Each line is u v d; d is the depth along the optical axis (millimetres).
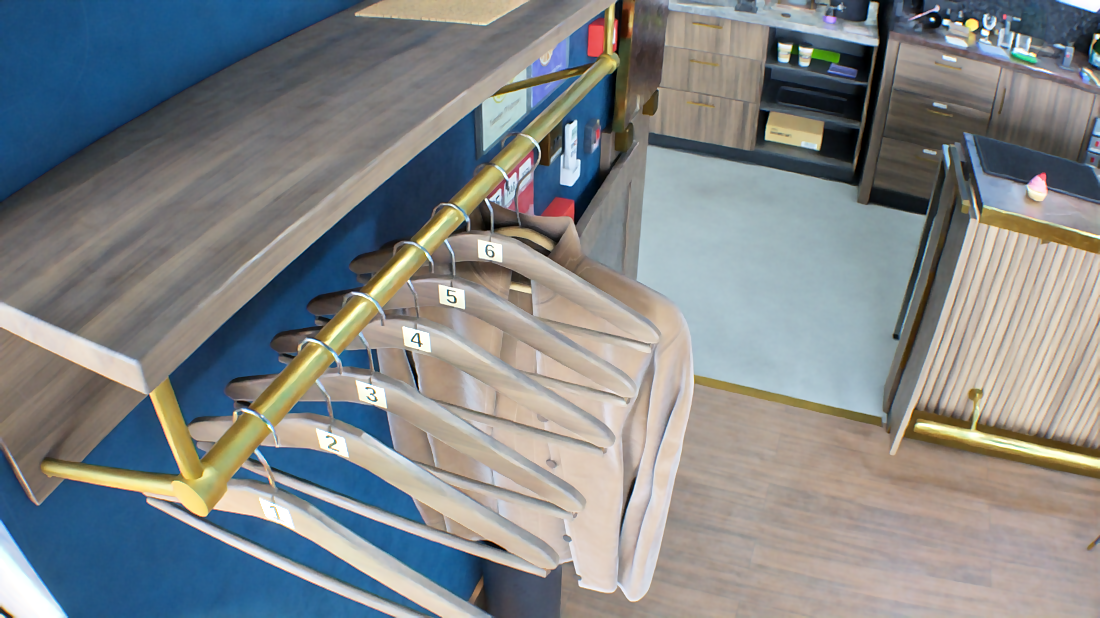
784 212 4115
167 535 854
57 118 595
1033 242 2166
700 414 2859
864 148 4414
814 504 2496
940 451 2674
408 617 631
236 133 641
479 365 789
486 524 661
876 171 4096
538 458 1211
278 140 625
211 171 580
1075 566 2182
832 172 4458
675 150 4710
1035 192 1944
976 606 2107
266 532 1068
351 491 1301
